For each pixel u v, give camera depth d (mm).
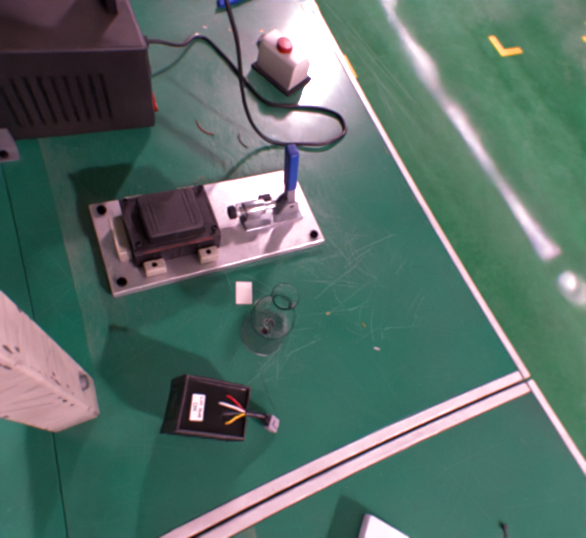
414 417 479
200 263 488
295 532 407
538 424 509
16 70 438
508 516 457
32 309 445
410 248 581
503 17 2370
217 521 398
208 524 395
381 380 489
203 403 389
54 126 511
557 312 1598
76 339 438
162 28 656
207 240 473
